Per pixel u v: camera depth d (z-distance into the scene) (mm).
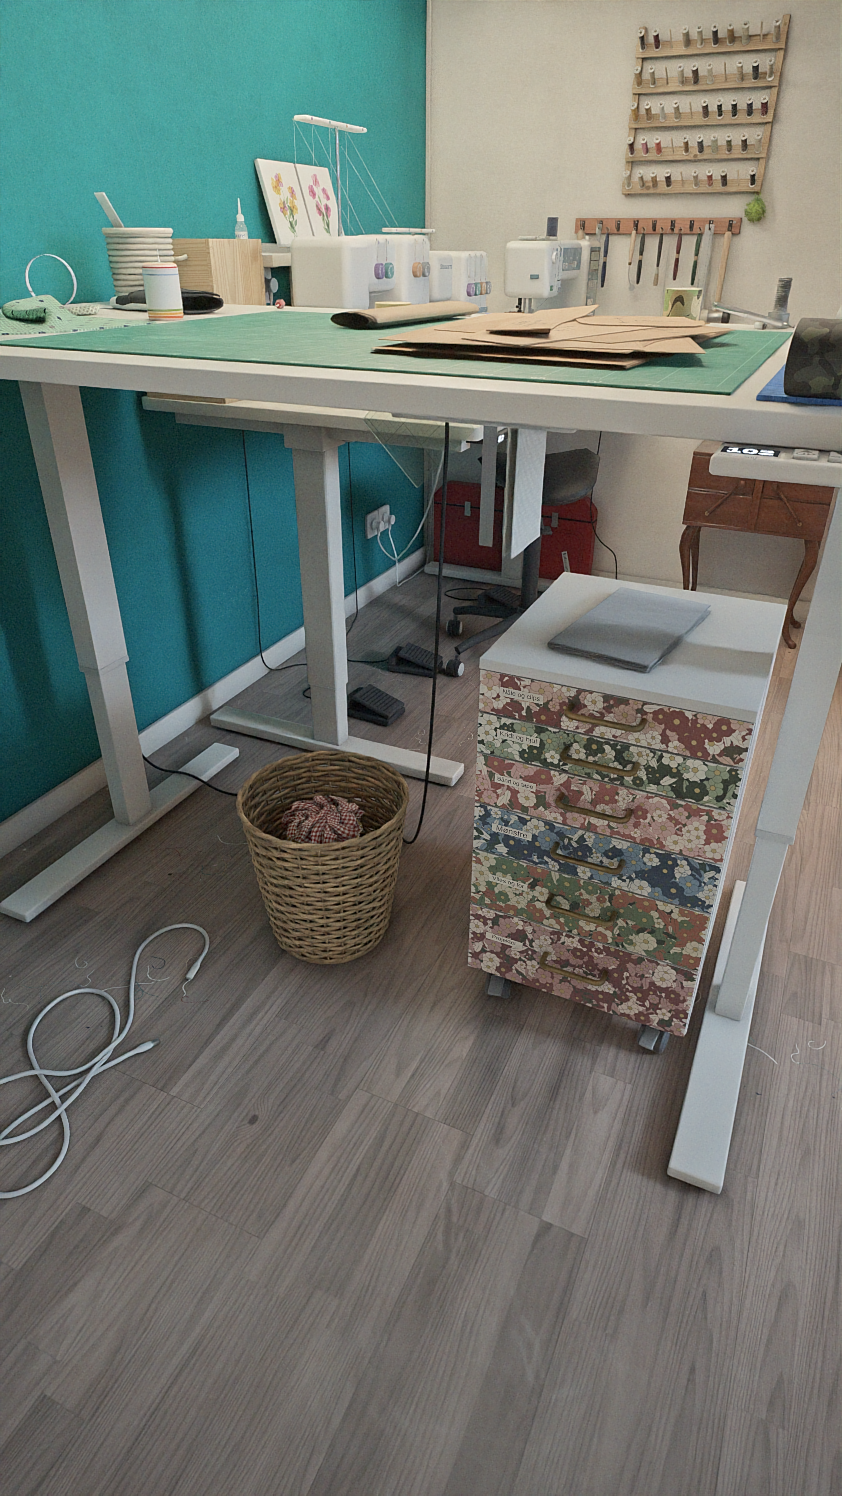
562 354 872
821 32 2279
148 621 2083
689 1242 1124
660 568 3105
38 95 1529
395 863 1540
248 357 882
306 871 1406
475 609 2766
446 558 3370
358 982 1514
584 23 2482
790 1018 1449
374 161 2542
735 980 1370
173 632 2176
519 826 1269
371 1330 1031
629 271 2719
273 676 2573
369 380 763
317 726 2150
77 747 1958
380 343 1009
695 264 2601
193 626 2243
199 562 2209
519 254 2216
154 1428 945
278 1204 1165
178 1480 905
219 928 1631
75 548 1551
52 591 1797
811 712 1120
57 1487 900
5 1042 1397
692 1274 1089
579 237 2692
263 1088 1324
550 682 1141
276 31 2045
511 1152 1233
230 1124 1270
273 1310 1049
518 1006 1468
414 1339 1023
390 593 3183
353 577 2978
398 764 2081
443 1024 1434
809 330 632
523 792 1238
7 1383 981
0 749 1762
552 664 1149
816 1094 1320
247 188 2071
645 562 3118
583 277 2453
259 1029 1423
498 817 1278
